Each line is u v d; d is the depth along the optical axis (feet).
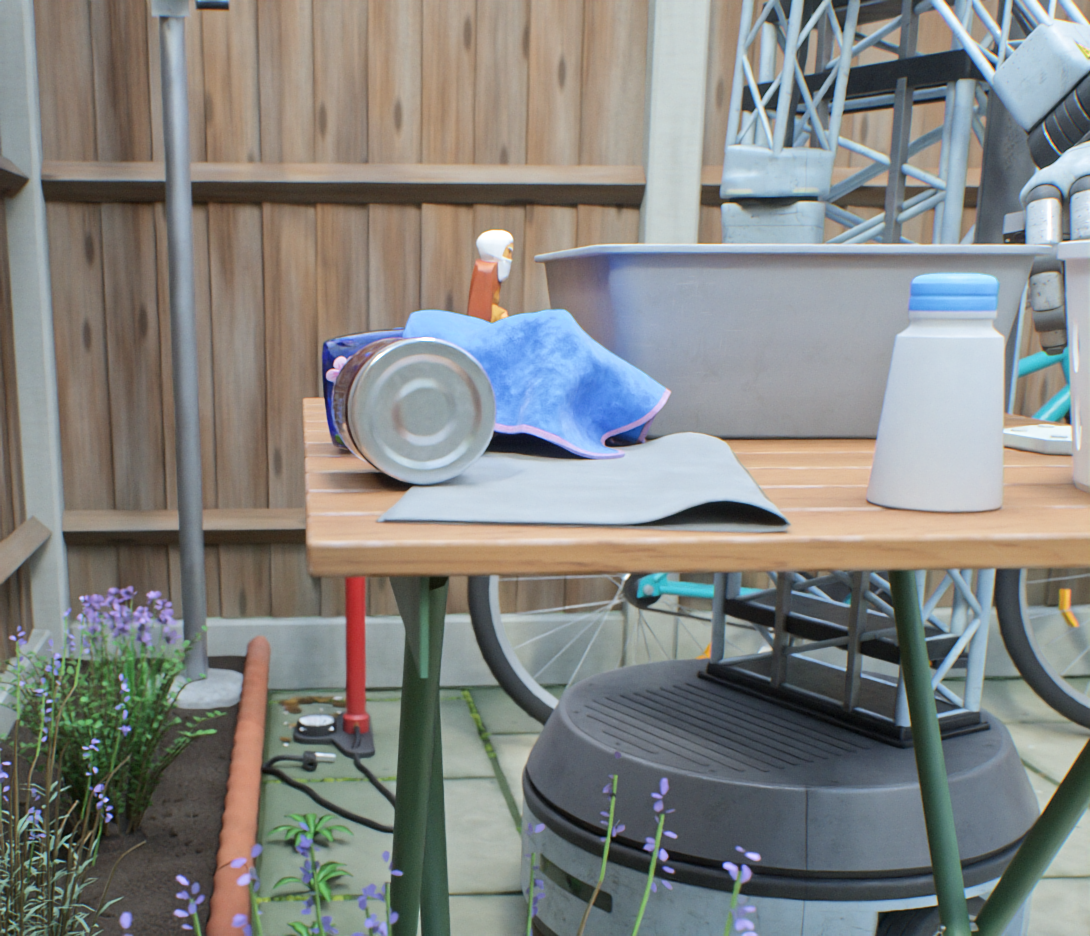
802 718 5.555
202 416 8.918
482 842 6.826
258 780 6.616
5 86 8.161
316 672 9.303
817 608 5.797
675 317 2.998
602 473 2.496
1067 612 8.209
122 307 8.698
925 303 2.096
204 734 5.810
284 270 8.709
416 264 8.775
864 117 8.714
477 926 5.933
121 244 8.603
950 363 2.076
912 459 2.120
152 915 5.372
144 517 8.984
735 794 4.845
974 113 4.773
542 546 1.894
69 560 9.071
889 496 2.154
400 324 8.854
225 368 8.834
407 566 1.888
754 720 5.514
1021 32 4.457
